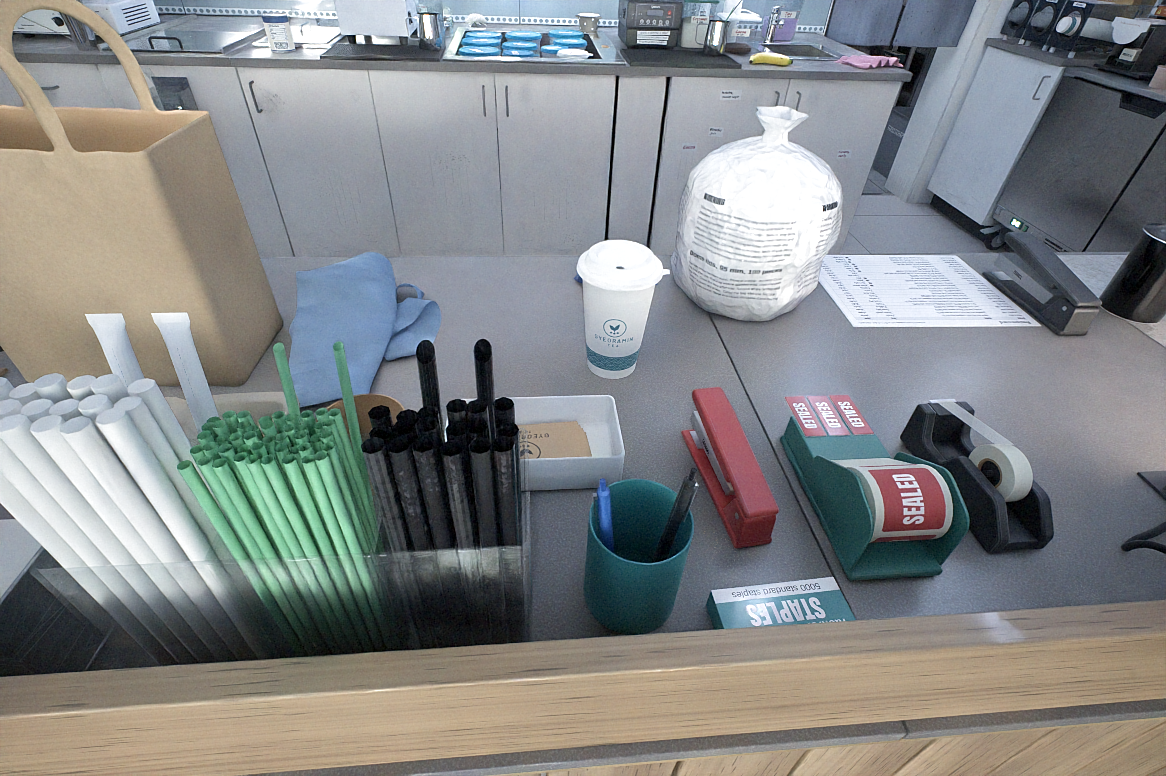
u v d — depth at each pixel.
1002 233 3.043
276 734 0.328
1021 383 0.712
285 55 2.060
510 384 0.675
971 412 0.587
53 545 0.307
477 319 0.778
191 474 0.279
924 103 3.414
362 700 0.309
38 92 0.455
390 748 0.356
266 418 0.307
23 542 0.409
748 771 0.429
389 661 0.316
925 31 3.017
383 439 0.309
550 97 2.194
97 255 0.546
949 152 3.341
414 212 2.437
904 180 3.612
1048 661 0.357
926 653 0.333
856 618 0.463
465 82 2.136
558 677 0.313
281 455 0.288
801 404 0.602
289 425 0.301
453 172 2.344
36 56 1.952
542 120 2.245
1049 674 0.371
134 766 0.341
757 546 0.513
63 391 0.281
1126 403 0.689
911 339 0.779
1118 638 0.343
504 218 2.488
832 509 0.507
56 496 0.283
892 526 0.462
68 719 0.295
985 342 0.780
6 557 0.399
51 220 0.522
